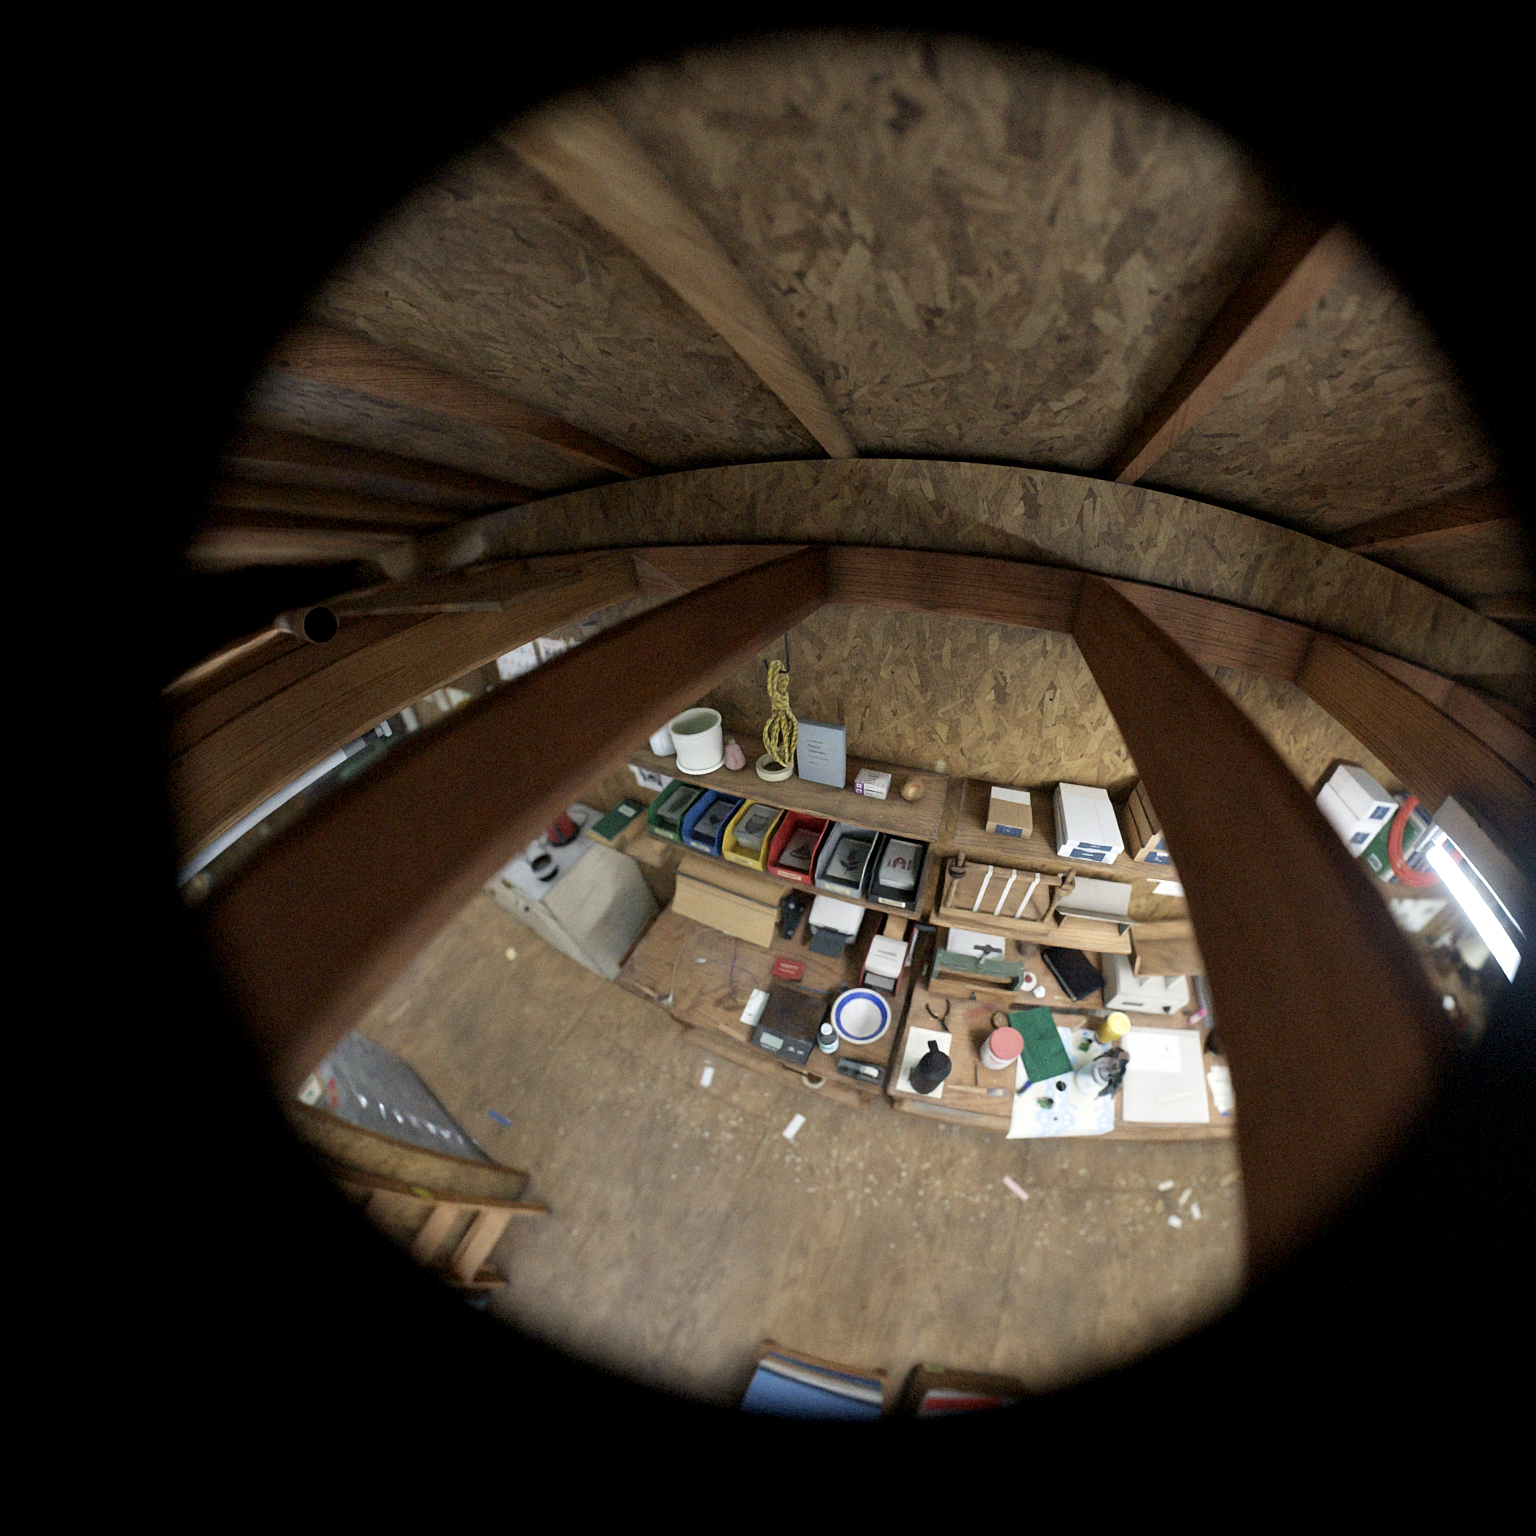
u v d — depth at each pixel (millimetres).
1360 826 605
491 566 1266
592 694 368
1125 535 723
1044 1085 943
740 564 980
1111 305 299
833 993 1289
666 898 2263
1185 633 741
